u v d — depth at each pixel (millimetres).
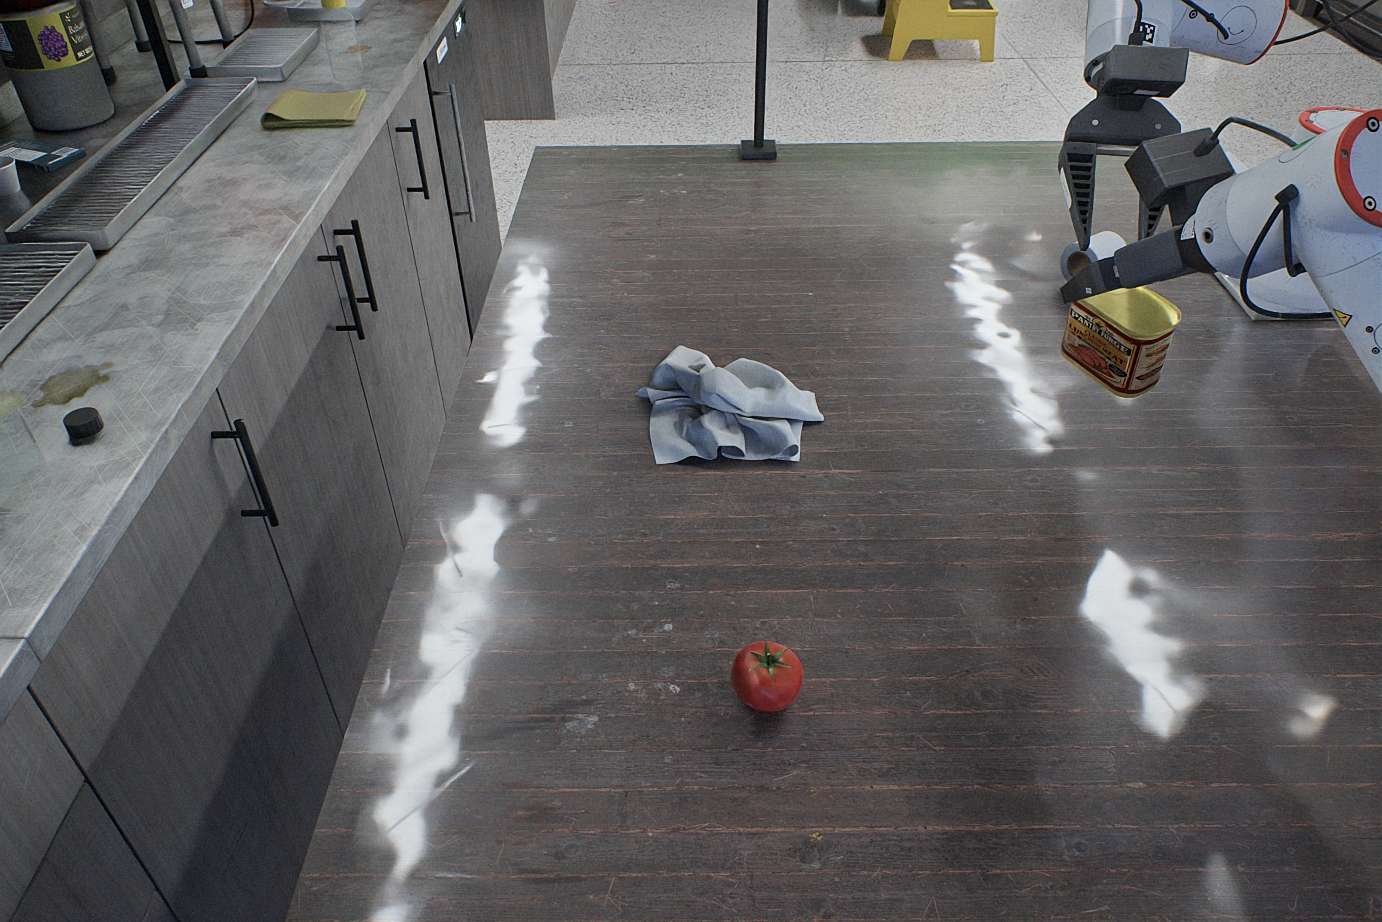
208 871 1226
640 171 1698
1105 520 1005
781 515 1016
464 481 1064
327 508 1642
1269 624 895
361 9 2310
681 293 1372
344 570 1717
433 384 2327
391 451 1995
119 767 1040
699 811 757
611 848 735
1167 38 1000
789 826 747
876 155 1740
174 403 1128
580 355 1254
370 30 2255
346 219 1752
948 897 703
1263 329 1282
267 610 1406
